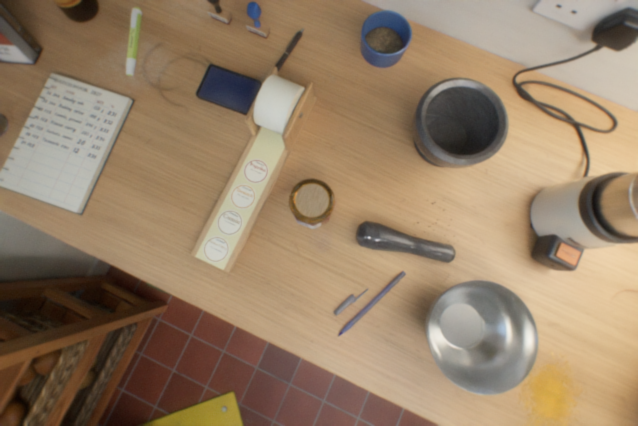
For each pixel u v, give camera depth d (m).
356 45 0.596
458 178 0.557
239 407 1.327
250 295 0.525
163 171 0.558
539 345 0.514
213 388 1.338
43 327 1.008
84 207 0.545
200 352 1.360
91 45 0.595
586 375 0.507
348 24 0.603
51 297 1.042
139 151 0.563
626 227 0.401
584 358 0.511
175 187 0.553
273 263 0.533
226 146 0.565
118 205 0.548
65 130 0.555
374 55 0.556
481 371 0.482
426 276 0.530
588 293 0.527
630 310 0.522
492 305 0.505
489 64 0.591
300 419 1.320
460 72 0.588
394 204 0.549
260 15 0.550
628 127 0.572
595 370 0.508
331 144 0.566
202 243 0.524
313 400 1.331
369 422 1.319
